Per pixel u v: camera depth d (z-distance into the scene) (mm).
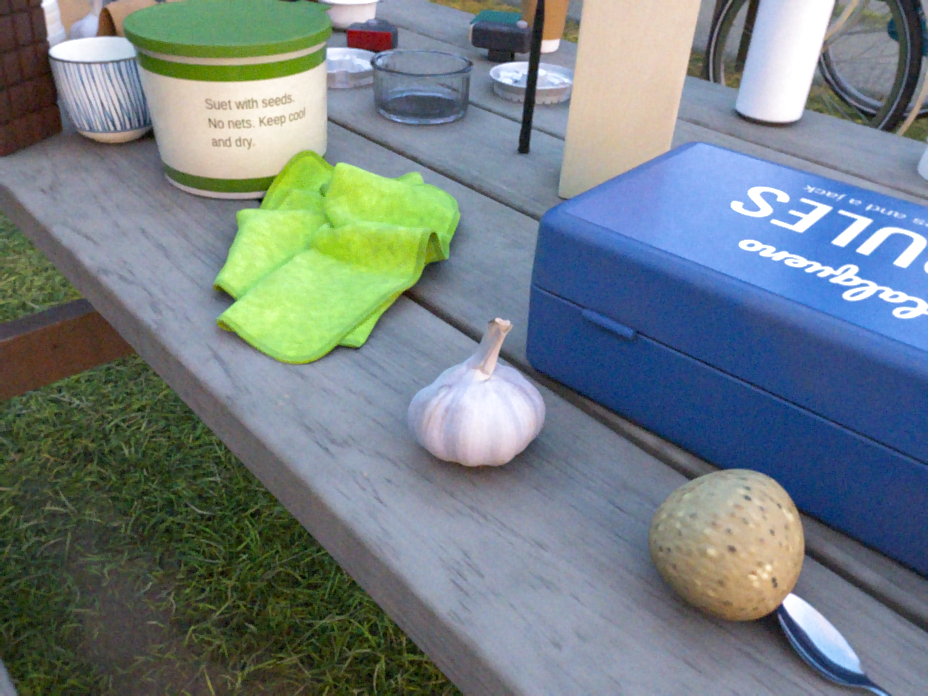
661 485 363
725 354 340
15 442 1433
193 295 481
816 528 344
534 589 311
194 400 437
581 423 397
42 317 1063
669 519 292
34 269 1941
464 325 472
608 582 316
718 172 434
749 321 326
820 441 326
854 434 315
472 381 346
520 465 370
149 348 467
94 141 681
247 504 1331
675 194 406
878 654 294
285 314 457
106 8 698
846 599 314
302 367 425
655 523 300
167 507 1317
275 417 390
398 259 492
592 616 302
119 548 1237
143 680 1064
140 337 472
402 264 491
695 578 283
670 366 362
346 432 384
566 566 322
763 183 423
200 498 1342
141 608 1157
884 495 317
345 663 1097
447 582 312
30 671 1069
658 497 356
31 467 1382
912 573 326
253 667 1082
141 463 1407
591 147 592
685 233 369
